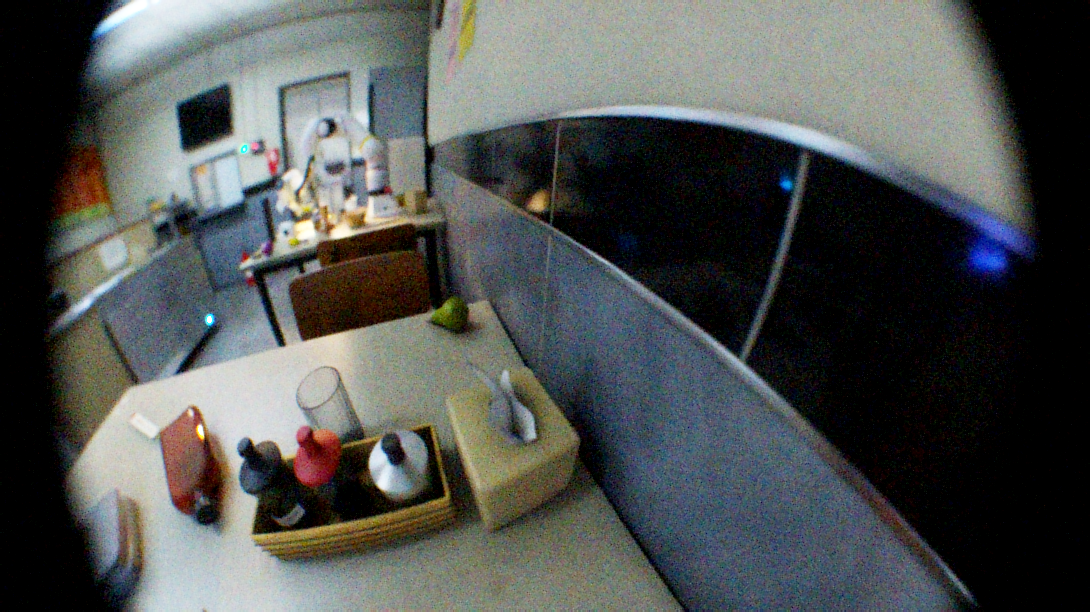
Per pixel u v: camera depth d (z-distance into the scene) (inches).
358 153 94.53
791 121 3.10
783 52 2.67
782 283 3.92
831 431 2.92
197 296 38.03
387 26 73.32
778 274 3.98
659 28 5.13
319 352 15.76
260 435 9.01
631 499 9.49
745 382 4.89
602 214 8.97
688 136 5.30
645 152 6.68
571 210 10.65
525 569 8.07
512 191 16.03
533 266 14.85
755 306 4.59
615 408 9.92
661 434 7.76
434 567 7.53
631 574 7.88
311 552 5.88
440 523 8.80
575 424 13.11
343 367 15.16
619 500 10.28
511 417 9.66
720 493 5.61
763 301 4.39
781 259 3.87
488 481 7.85
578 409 12.62
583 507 10.43
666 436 7.56
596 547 8.92
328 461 6.46
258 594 3.55
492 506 8.10
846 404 2.66
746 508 4.78
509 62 14.20
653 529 8.31
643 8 5.28
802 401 3.60
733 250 4.92
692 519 6.54
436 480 10.01
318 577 5.47
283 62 53.62
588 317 10.78
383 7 67.07
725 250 5.11
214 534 3.85
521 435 9.56
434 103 59.37
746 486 4.85
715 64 4.19
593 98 8.42
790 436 3.83
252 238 75.55
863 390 2.33
